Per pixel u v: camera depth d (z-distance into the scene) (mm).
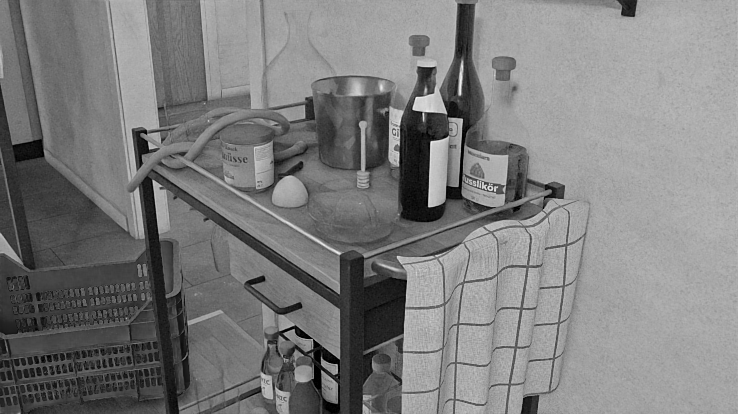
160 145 1253
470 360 928
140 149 1325
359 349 904
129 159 2713
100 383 1866
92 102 2900
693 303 1005
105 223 2979
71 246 2781
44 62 3317
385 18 1374
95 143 2997
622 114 1022
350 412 932
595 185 1087
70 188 3335
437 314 840
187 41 4574
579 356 1192
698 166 952
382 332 955
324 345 956
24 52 3496
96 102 2860
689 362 1032
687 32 921
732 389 989
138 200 2786
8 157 2039
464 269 869
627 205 1051
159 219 2867
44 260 2672
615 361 1136
